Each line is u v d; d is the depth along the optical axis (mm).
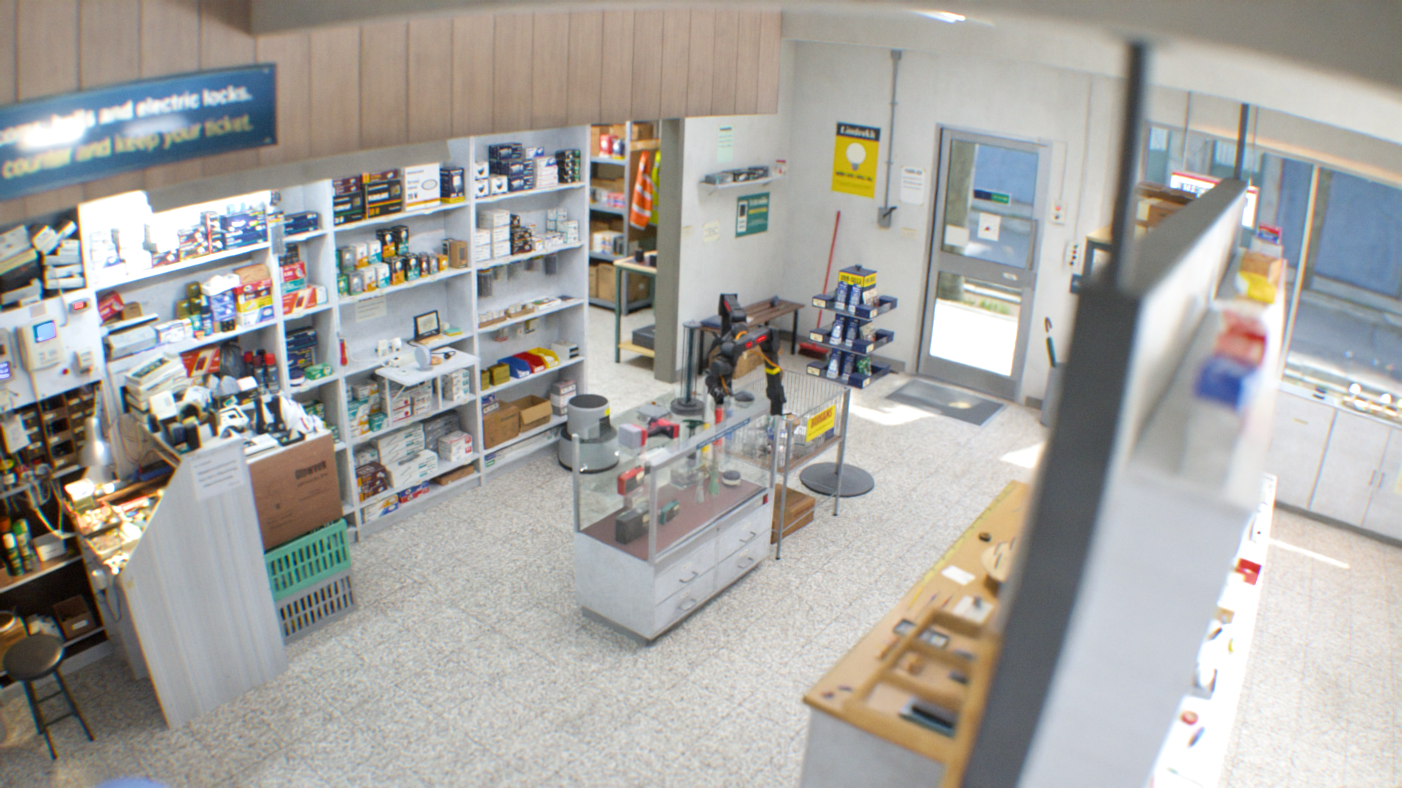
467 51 3059
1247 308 1908
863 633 4356
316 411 4643
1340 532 5284
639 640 4230
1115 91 6009
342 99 2713
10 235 2963
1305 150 5231
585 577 4297
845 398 5136
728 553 4518
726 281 7631
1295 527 5362
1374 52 852
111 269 3355
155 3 2072
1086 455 1381
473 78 3121
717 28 4152
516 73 3275
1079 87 6177
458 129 3141
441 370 4733
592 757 3506
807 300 8250
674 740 3625
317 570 4153
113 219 3476
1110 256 1266
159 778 3069
